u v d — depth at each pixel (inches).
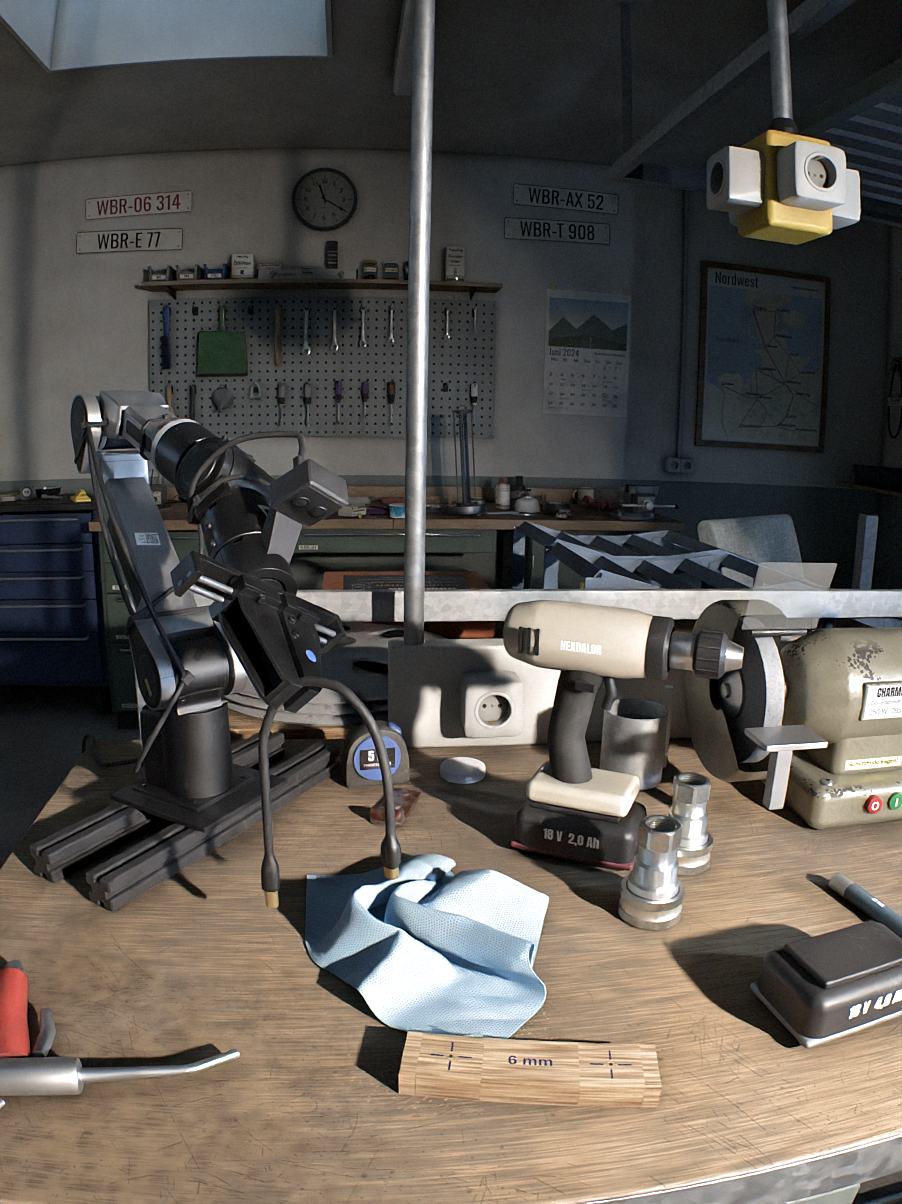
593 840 29.01
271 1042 20.19
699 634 27.22
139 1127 16.78
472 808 34.11
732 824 32.55
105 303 140.64
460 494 154.73
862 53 82.46
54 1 88.39
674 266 149.81
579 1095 18.07
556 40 91.08
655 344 152.95
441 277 146.20
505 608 42.40
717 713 32.58
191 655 30.02
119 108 110.85
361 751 35.27
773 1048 19.70
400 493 153.52
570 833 29.32
